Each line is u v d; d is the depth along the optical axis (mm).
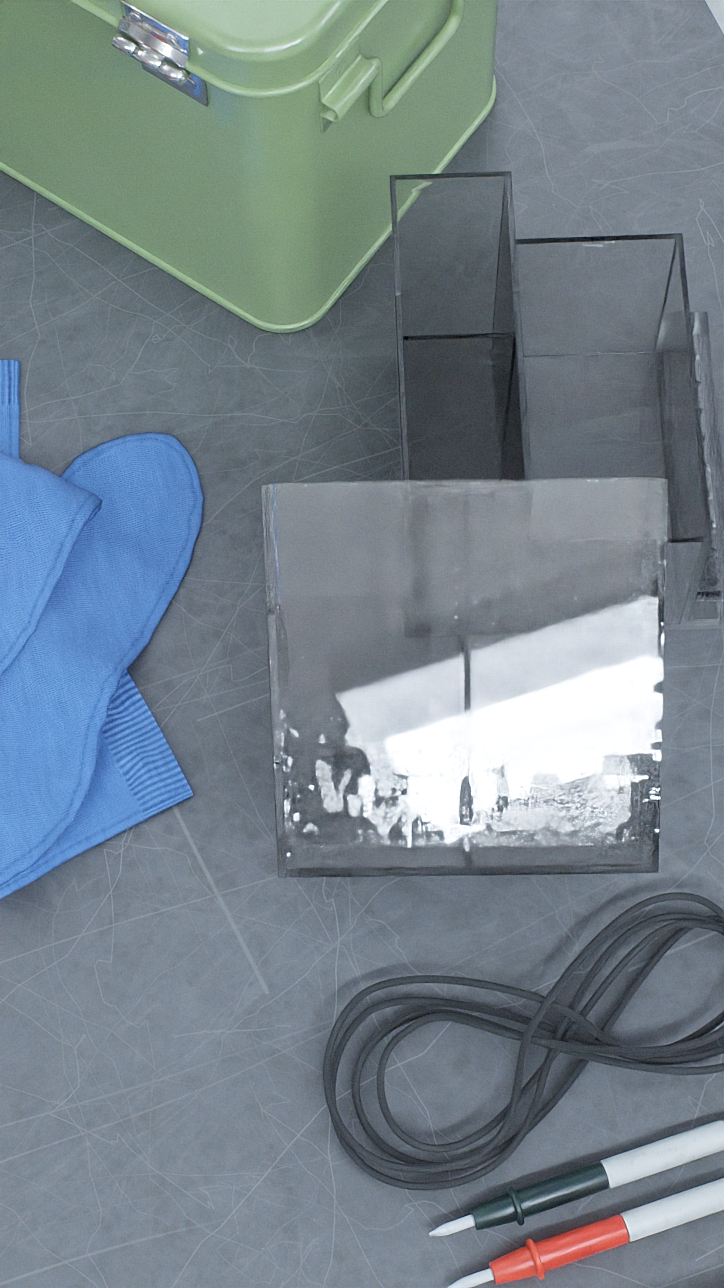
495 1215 709
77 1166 726
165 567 799
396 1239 716
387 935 752
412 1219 718
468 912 754
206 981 747
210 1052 738
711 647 787
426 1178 723
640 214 851
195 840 765
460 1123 729
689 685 782
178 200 795
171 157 773
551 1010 742
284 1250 715
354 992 745
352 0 696
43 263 847
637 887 756
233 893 758
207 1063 737
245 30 688
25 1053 739
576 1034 729
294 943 751
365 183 802
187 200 791
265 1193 722
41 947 752
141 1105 733
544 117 867
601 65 875
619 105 868
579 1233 707
